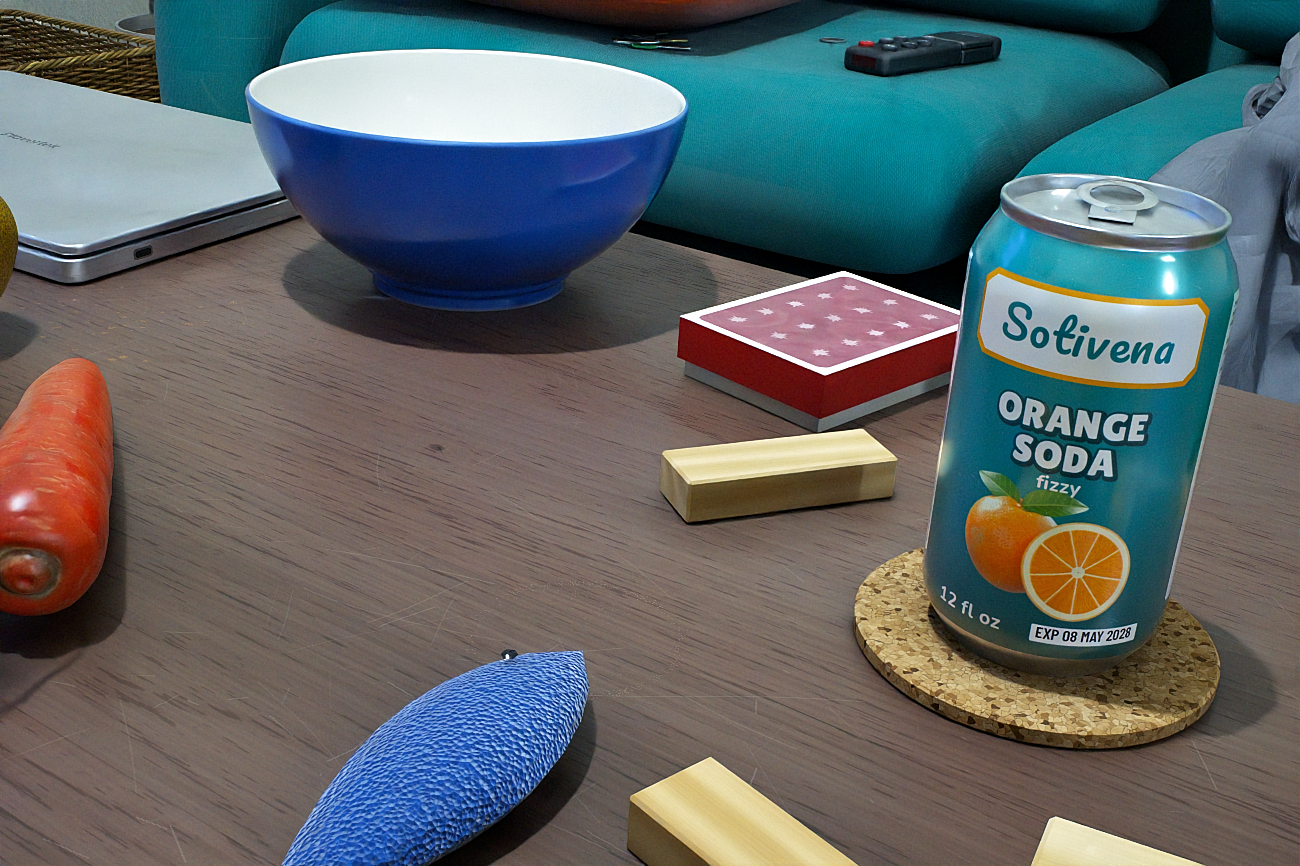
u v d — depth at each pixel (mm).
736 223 1221
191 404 537
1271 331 972
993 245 365
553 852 330
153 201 701
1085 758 372
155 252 674
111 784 343
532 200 578
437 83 727
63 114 846
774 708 384
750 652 408
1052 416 359
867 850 336
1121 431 357
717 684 393
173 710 370
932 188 1118
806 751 368
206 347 587
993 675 393
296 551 445
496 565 444
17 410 444
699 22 1302
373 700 378
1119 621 381
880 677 400
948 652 402
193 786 344
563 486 494
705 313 583
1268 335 973
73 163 754
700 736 372
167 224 675
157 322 609
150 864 319
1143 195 389
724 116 1197
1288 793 364
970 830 344
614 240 636
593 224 605
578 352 604
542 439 526
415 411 542
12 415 443
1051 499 367
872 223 1142
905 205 1125
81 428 436
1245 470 535
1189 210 376
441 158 561
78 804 336
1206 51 1567
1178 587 454
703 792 328
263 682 383
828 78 1205
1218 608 444
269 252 699
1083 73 1367
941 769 365
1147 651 408
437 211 575
